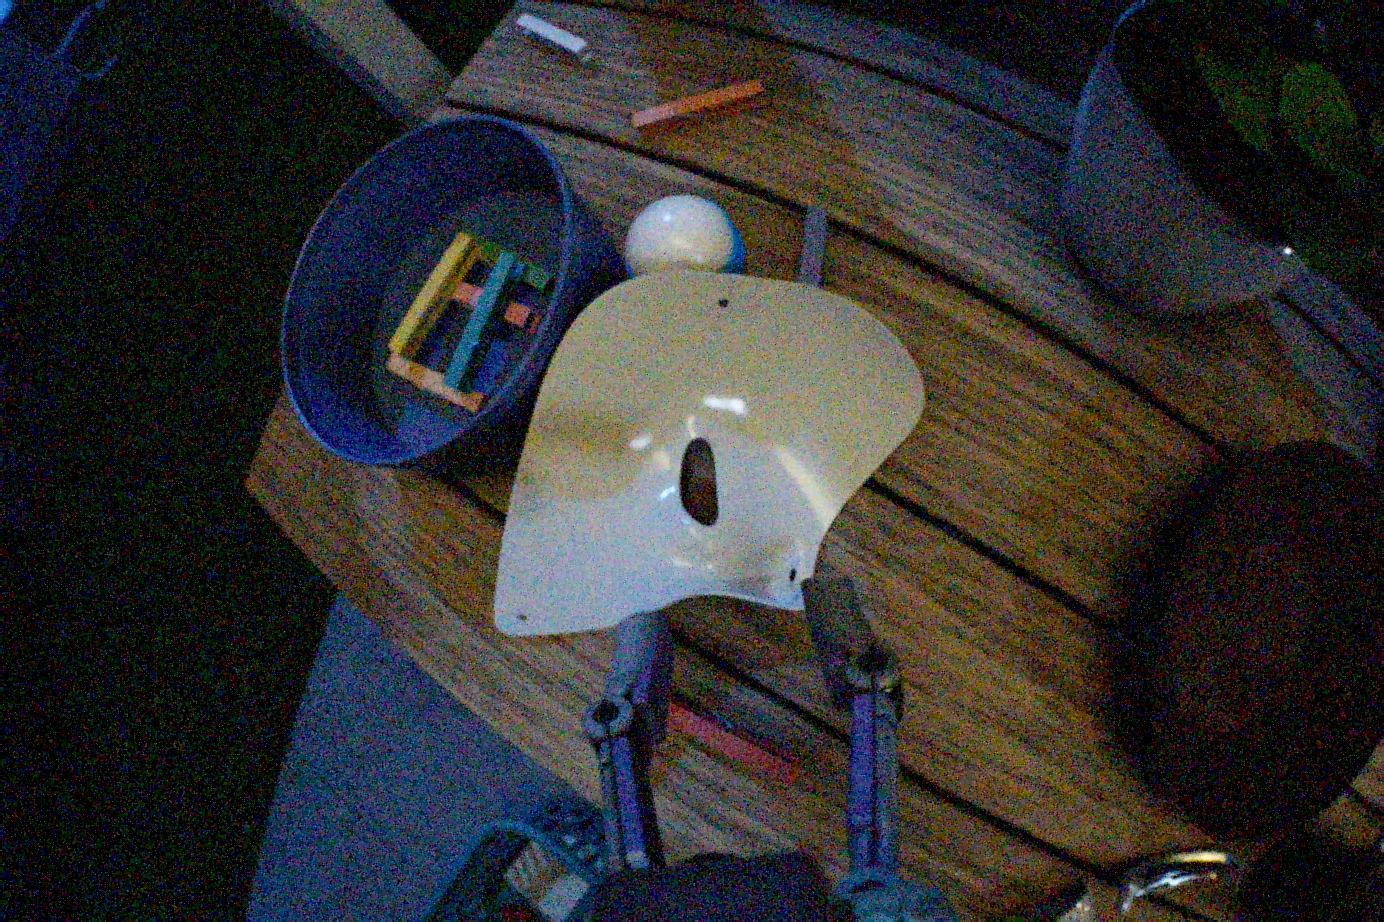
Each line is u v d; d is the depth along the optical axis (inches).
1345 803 5.97
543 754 10.91
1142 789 7.80
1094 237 7.70
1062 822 8.20
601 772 4.13
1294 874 5.40
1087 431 8.77
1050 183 9.12
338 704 52.92
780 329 9.12
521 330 11.41
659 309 8.68
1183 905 7.08
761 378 9.61
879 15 10.25
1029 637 8.78
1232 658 7.45
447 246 12.16
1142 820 7.71
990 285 9.38
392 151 9.77
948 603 9.22
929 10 9.95
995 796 8.63
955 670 9.08
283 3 18.12
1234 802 6.23
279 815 55.16
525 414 9.41
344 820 52.14
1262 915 5.68
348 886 51.75
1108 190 6.49
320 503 12.96
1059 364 8.98
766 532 9.65
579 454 9.44
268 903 55.85
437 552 11.88
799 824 9.53
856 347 8.95
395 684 50.97
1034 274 9.16
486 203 11.99
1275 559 7.32
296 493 13.25
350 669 52.66
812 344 9.18
